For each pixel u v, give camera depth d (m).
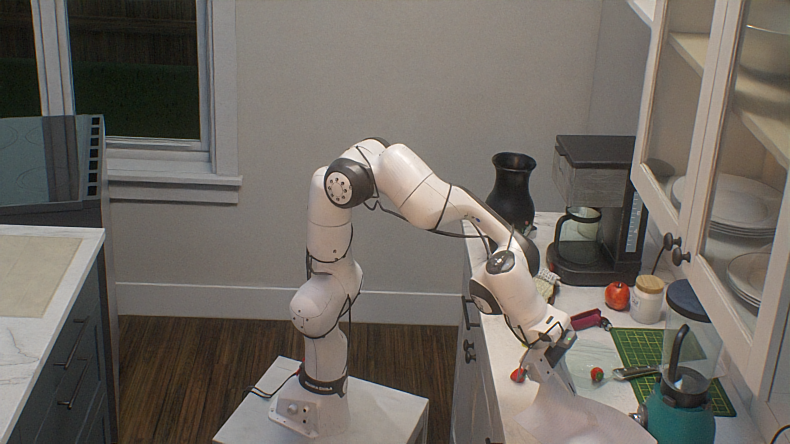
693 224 1.899
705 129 1.852
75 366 2.815
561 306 2.753
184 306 4.363
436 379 4.069
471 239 3.076
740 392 2.424
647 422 2.151
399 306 4.390
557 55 3.983
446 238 4.285
